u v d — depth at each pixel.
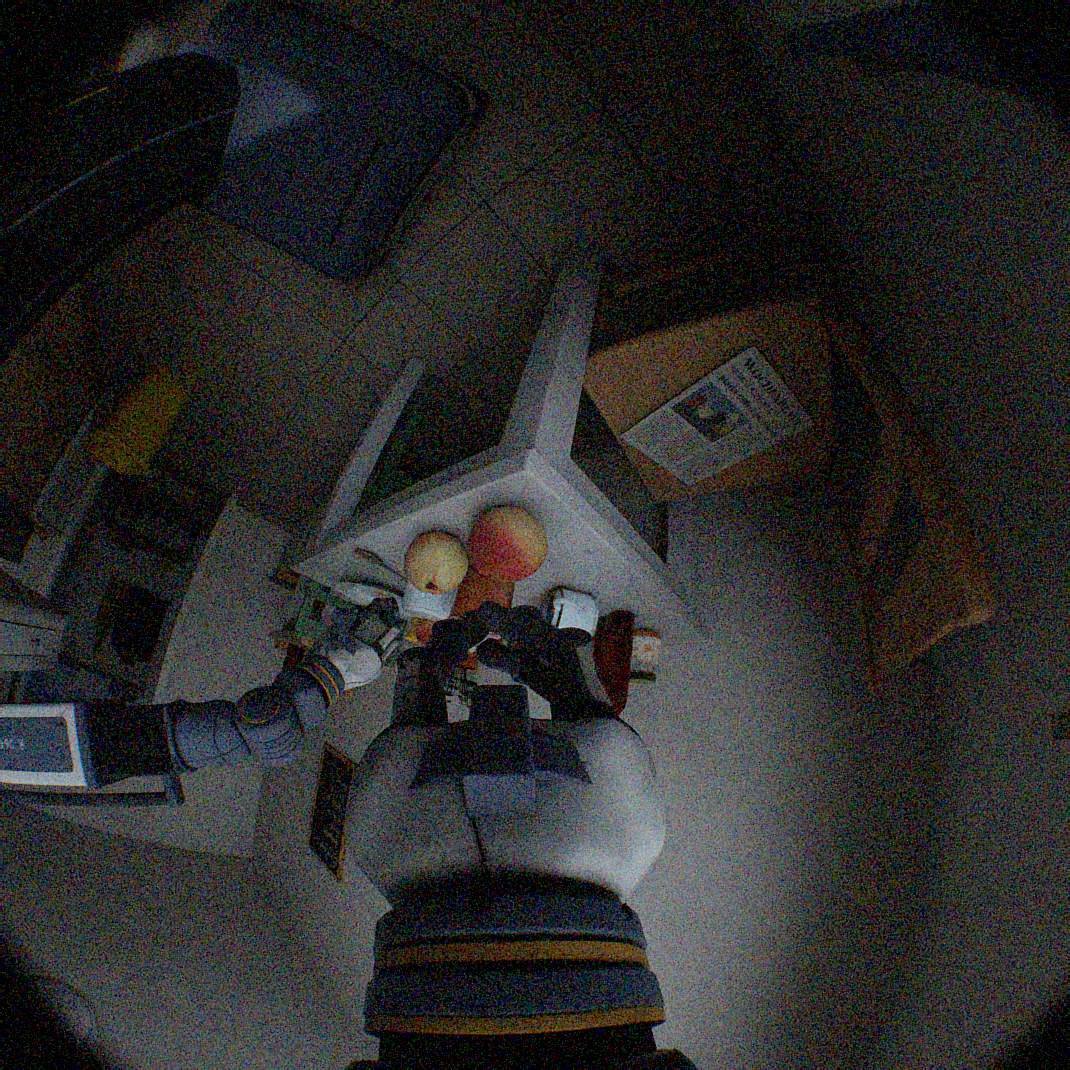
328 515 0.795
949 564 0.194
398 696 0.133
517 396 0.451
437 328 0.951
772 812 0.542
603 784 0.084
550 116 0.423
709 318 0.425
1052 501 0.143
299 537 2.111
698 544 0.856
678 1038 0.362
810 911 0.404
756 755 0.611
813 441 0.566
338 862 1.132
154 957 0.448
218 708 0.263
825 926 0.372
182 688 1.652
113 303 0.655
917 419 0.237
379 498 1.000
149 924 0.591
